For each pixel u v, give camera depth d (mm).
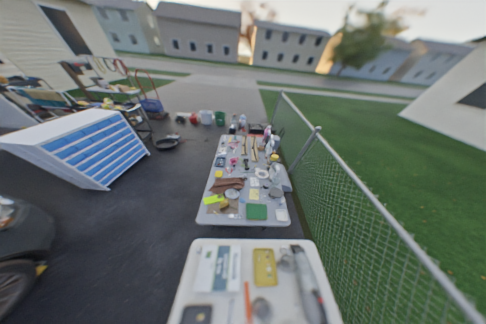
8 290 959
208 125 3577
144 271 1199
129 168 2131
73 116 1489
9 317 944
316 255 824
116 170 1810
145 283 1141
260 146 1633
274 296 666
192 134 3134
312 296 609
